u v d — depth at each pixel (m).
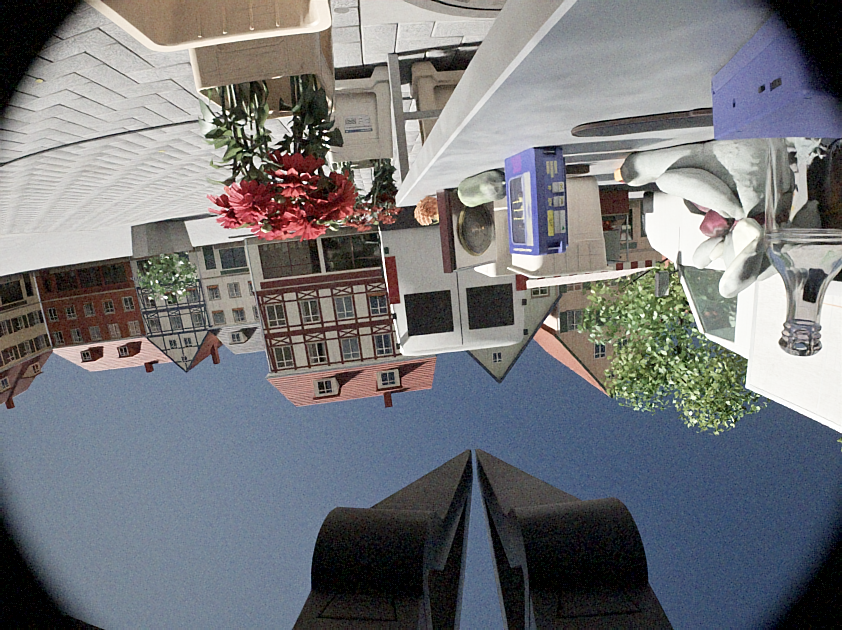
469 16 1.112
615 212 11.065
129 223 6.068
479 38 1.269
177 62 1.148
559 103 0.296
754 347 4.218
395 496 0.098
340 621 0.058
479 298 5.729
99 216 4.557
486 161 0.573
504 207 1.217
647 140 0.483
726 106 0.216
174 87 1.336
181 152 2.284
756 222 0.449
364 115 1.500
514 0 0.196
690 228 5.109
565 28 0.169
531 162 0.493
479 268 1.431
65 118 1.366
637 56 0.204
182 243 6.893
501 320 5.822
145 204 4.248
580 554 0.062
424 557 0.066
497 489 0.098
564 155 0.576
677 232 5.371
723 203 0.475
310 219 0.745
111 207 4.005
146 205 4.332
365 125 1.507
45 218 3.834
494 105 0.291
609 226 11.631
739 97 0.195
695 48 0.191
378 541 0.067
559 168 0.497
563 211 0.503
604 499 0.071
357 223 1.643
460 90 0.337
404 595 0.063
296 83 0.701
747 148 0.449
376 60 1.376
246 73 0.631
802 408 3.635
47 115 1.278
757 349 4.179
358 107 1.493
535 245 0.516
